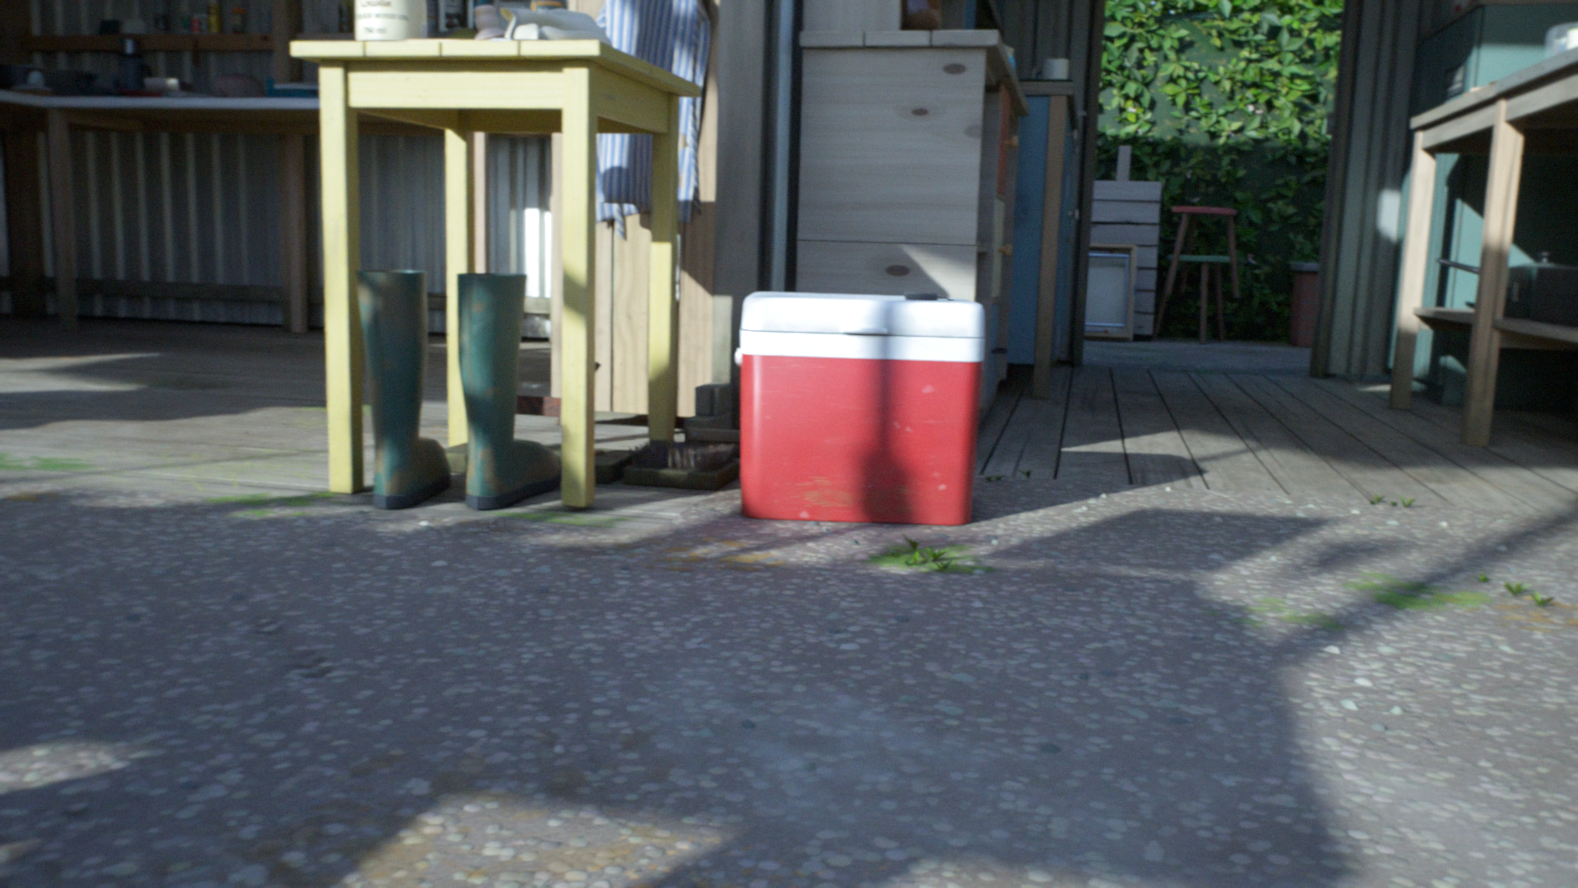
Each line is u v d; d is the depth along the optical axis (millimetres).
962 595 1571
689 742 1079
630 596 1521
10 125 5566
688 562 1692
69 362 3940
